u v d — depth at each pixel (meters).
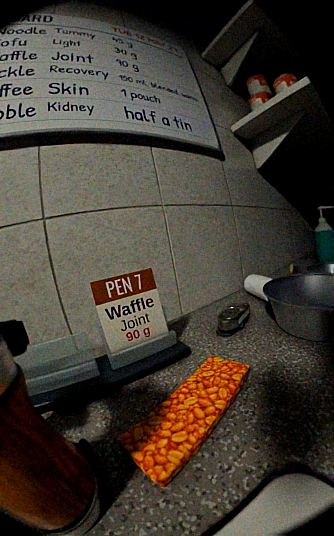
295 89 0.203
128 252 0.268
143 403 0.126
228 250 0.376
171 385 0.144
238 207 0.394
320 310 0.121
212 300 0.357
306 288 0.228
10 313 0.185
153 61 0.251
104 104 0.216
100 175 0.240
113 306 0.179
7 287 0.184
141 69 0.240
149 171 0.279
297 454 0.053
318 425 0.063
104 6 0.175
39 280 0.206
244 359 0.157
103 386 0.141
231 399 0.105
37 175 0.194
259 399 0.103
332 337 0.127
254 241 0.429
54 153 0.202
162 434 0.082
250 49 0.266
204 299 0.346
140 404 0.125
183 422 0.090
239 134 0.393
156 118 0.264
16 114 0.153
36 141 0.186
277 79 0.259
